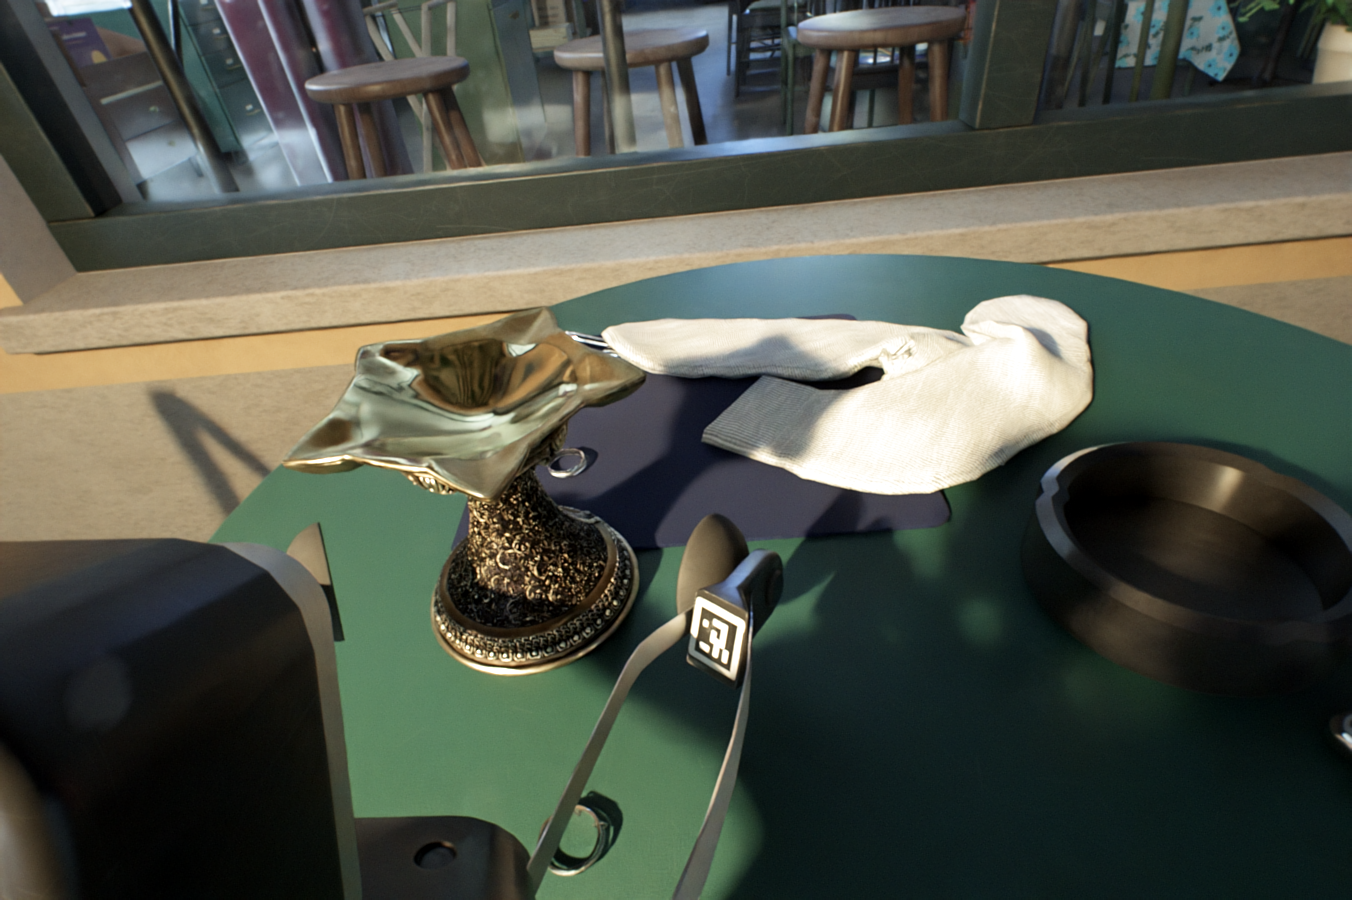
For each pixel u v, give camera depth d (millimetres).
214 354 933
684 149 923
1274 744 207
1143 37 1193
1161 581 248
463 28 2930
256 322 863
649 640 188
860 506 302
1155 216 795
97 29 3695
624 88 1060
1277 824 190
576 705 239
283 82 1884
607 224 926
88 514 1108
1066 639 242
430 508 331
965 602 259
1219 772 202
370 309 854
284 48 1756
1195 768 204
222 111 4039
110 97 3436
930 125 905
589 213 922
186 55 3862
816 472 315
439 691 249
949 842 194
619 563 273
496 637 248
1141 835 191
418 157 4005
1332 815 191
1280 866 182
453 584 264
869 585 269
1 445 1022
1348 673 223
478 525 244
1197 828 191
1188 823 192
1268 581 244
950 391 338
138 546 50
